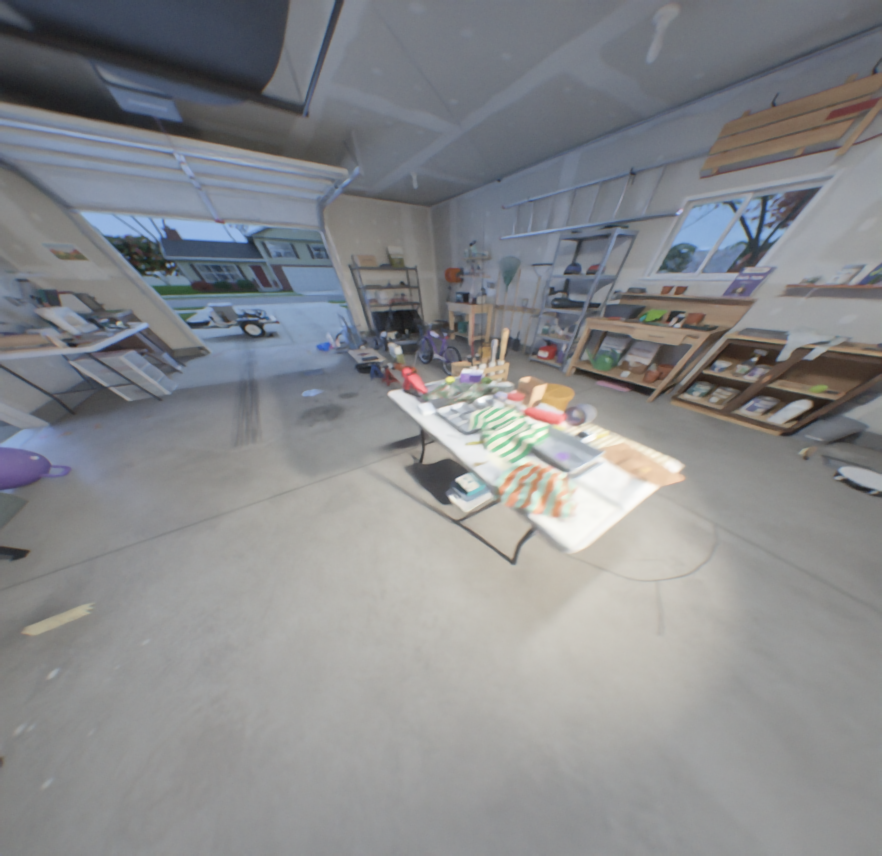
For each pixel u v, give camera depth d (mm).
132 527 1262
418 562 1111
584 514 595
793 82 1438
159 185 2632
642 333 2261
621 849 555
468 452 814
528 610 952
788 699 753
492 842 561
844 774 639
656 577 1058
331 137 2195
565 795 612
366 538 1212
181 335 3792
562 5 1123
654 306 2465
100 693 760
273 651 846
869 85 1246
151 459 1730
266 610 950
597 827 577
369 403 2503
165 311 3510
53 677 790
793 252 1711
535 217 2974
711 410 2266
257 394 2687
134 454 1778
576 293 3033
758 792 617
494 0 1104
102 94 1682
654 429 2089
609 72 1489
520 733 695
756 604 972
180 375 3195
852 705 743
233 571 1075
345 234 3973
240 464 1687
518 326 4046
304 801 604
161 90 908
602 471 728
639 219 2251
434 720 715
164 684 777
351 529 1255
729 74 1502
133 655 836
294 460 1725
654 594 1001
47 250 2752
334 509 1363
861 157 1393
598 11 1148
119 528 1257
